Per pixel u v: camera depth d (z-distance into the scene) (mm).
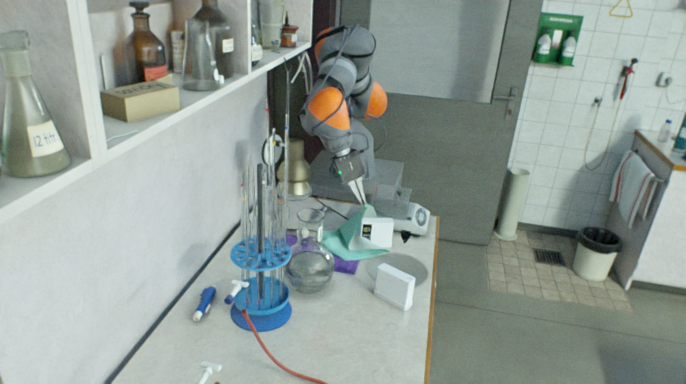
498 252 3313
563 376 2323
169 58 1237
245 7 1176
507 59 2841
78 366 1053
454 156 3144
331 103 1561
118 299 1169
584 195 3415
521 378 2298
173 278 1432
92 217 1031
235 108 1700
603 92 3114
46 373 957
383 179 2358
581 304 2846
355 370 1221
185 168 1407
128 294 1209
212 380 1164
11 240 827
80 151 704
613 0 2888
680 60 2943
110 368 1175
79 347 1048
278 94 3595
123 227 1148
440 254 3245
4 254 816
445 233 3386
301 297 1469
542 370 2351
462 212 3297
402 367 1240
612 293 2959
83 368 1071
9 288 837
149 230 1264
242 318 1353
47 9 622
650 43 2939
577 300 2875
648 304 2877
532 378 2301
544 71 3137
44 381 954
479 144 3082
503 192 3533
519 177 3275
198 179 1500
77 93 664
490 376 2299
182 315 1364
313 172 2383
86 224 1016
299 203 2022
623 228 3154
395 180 2356
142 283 1267
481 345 2486
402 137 3152
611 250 2929
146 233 1252
